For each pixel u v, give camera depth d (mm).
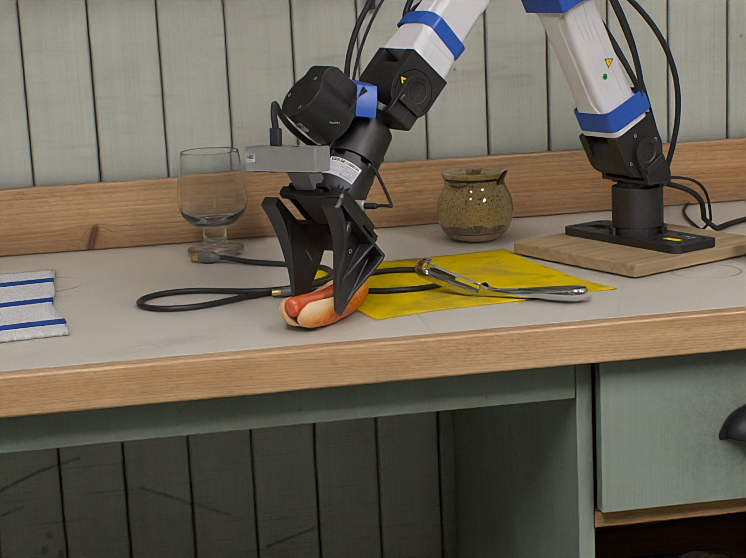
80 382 1532
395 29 2188
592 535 1709
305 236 1688
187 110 2159
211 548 2285
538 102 2244
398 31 1738
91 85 2132
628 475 1683
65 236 2144
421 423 2305
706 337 1639
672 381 1671
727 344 1645
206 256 2019
